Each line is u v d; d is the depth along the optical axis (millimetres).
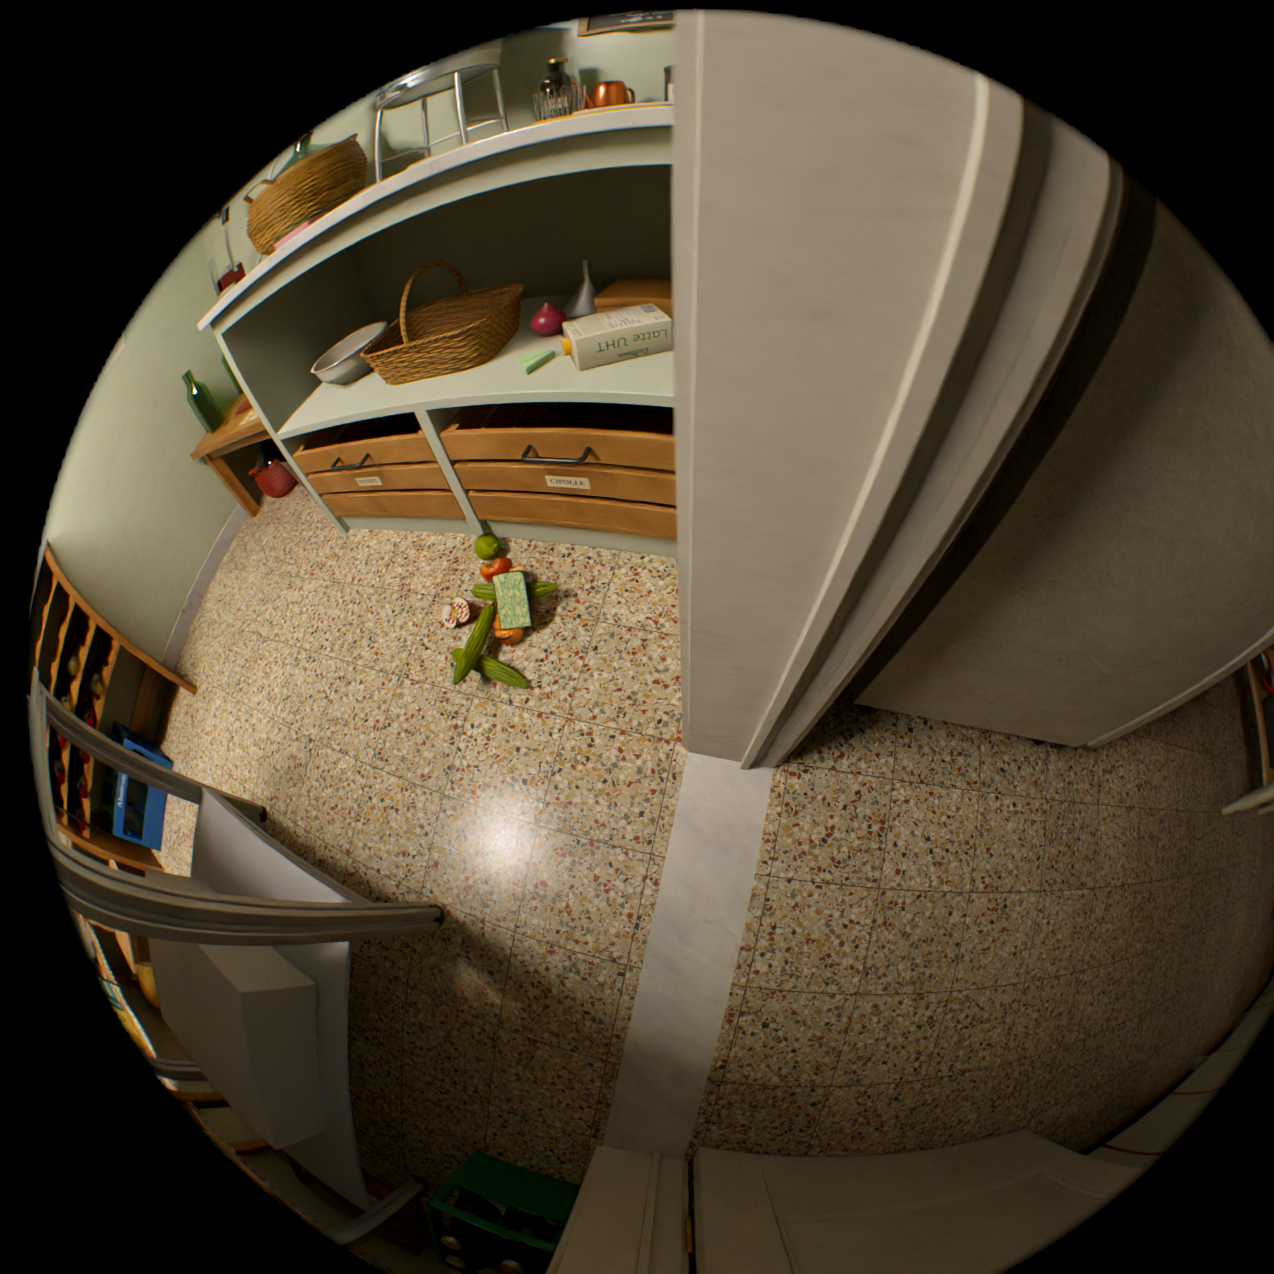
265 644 887
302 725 807
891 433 176
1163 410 154
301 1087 276
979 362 135
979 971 643
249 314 352
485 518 906
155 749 674
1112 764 795
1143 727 831
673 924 700
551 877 724
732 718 604
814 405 185
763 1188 382
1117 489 242
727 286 137
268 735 791
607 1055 599
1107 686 504
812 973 665
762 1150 510
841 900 715
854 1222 265
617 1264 177
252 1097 160
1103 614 381
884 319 133
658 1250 223
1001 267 89
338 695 838
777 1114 548
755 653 428
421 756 796
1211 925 554
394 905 564
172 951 227
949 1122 498
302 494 1115
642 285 647
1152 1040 447
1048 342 109
